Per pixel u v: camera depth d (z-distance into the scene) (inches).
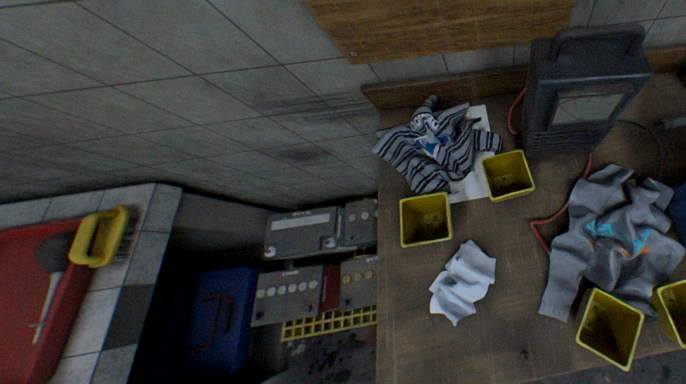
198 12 15.11
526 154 22.87
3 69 16.29
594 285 20.23
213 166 31.43
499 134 24.93
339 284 42.42
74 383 24.01
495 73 23.23
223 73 19.30
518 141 24.68
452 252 21.03
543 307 19.31
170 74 18.62
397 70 21.93
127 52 16.60
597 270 19.57
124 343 26.57
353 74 21.52
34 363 22.97
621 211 19.13
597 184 20.97
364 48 18.67
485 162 20.68
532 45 14.60
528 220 22.00
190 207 35.08
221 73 19.27
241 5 15.14
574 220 20.04
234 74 19.54
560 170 23.65
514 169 23.00
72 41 15.43
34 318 25.75
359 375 45.97
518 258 20.90
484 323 19.25
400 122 25.32
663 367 46.75
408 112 25.73
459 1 16.57
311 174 38.19
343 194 48.70
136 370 42.63
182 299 45.13
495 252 21.05
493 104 26.15
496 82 24.37
